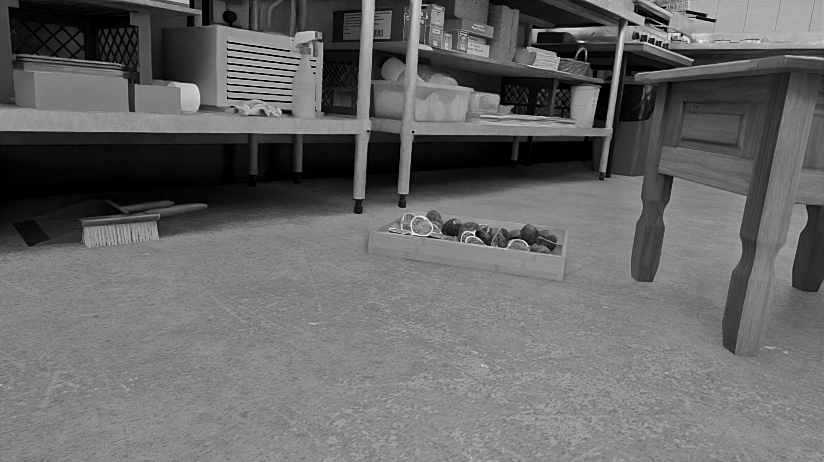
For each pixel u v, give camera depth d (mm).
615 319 1019
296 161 2288
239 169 2208
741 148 922
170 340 806
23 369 698
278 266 1188
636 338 937
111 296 955
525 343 885
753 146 889
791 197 840
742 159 916
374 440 604
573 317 1013
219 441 583
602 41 3449
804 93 808
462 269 1263
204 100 1644
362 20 1671
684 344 926
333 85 2390
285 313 936
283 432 606
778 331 1017
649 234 1240
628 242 1661
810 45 3544
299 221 1626
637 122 3479
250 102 1555
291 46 1751
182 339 812
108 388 668
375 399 687
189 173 2055
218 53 1576
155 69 1899
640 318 1033
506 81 3169
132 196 1812
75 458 541
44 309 882
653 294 1181
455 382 743
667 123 1181
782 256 1623
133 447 563
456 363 799
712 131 1012
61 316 861
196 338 819
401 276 1180
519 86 3326
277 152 2327
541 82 3026
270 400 668
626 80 3476
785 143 822
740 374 829
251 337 835
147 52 1421
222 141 2136
